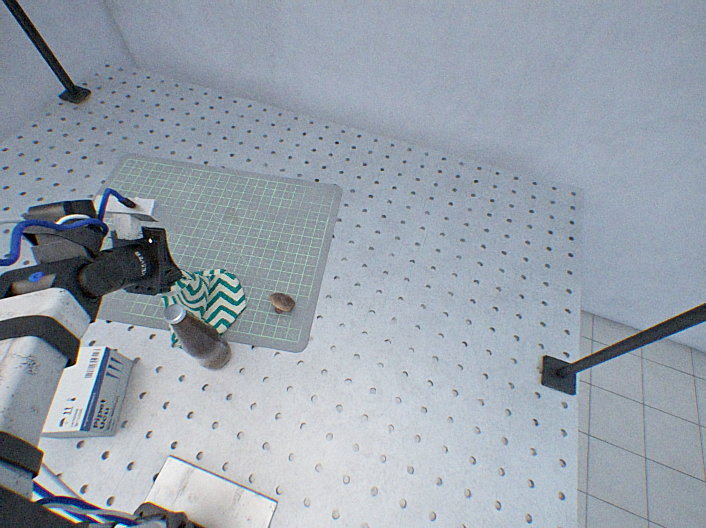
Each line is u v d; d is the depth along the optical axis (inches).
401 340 29.78
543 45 35.16
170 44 51.94
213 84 55.01
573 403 27.80
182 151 39.64
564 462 25.88
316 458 25.30
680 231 46.03
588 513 50.83
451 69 40.11
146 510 22.77
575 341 30.30
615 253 52.71
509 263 33.91
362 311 30.94
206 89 45.10
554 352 29.76
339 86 47.09
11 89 43.68
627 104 36.65
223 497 23.54
